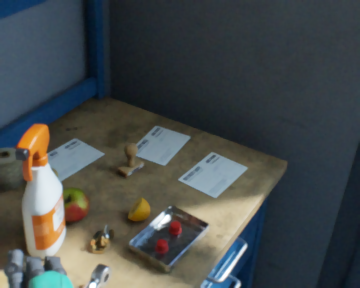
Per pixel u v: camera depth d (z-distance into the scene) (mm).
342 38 1227
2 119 1310
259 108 1432
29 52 1314
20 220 1134
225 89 1459
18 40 1268
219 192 1240
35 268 781
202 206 1200
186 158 1346
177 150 1369
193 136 1429
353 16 1191
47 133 961
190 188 1250
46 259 835
